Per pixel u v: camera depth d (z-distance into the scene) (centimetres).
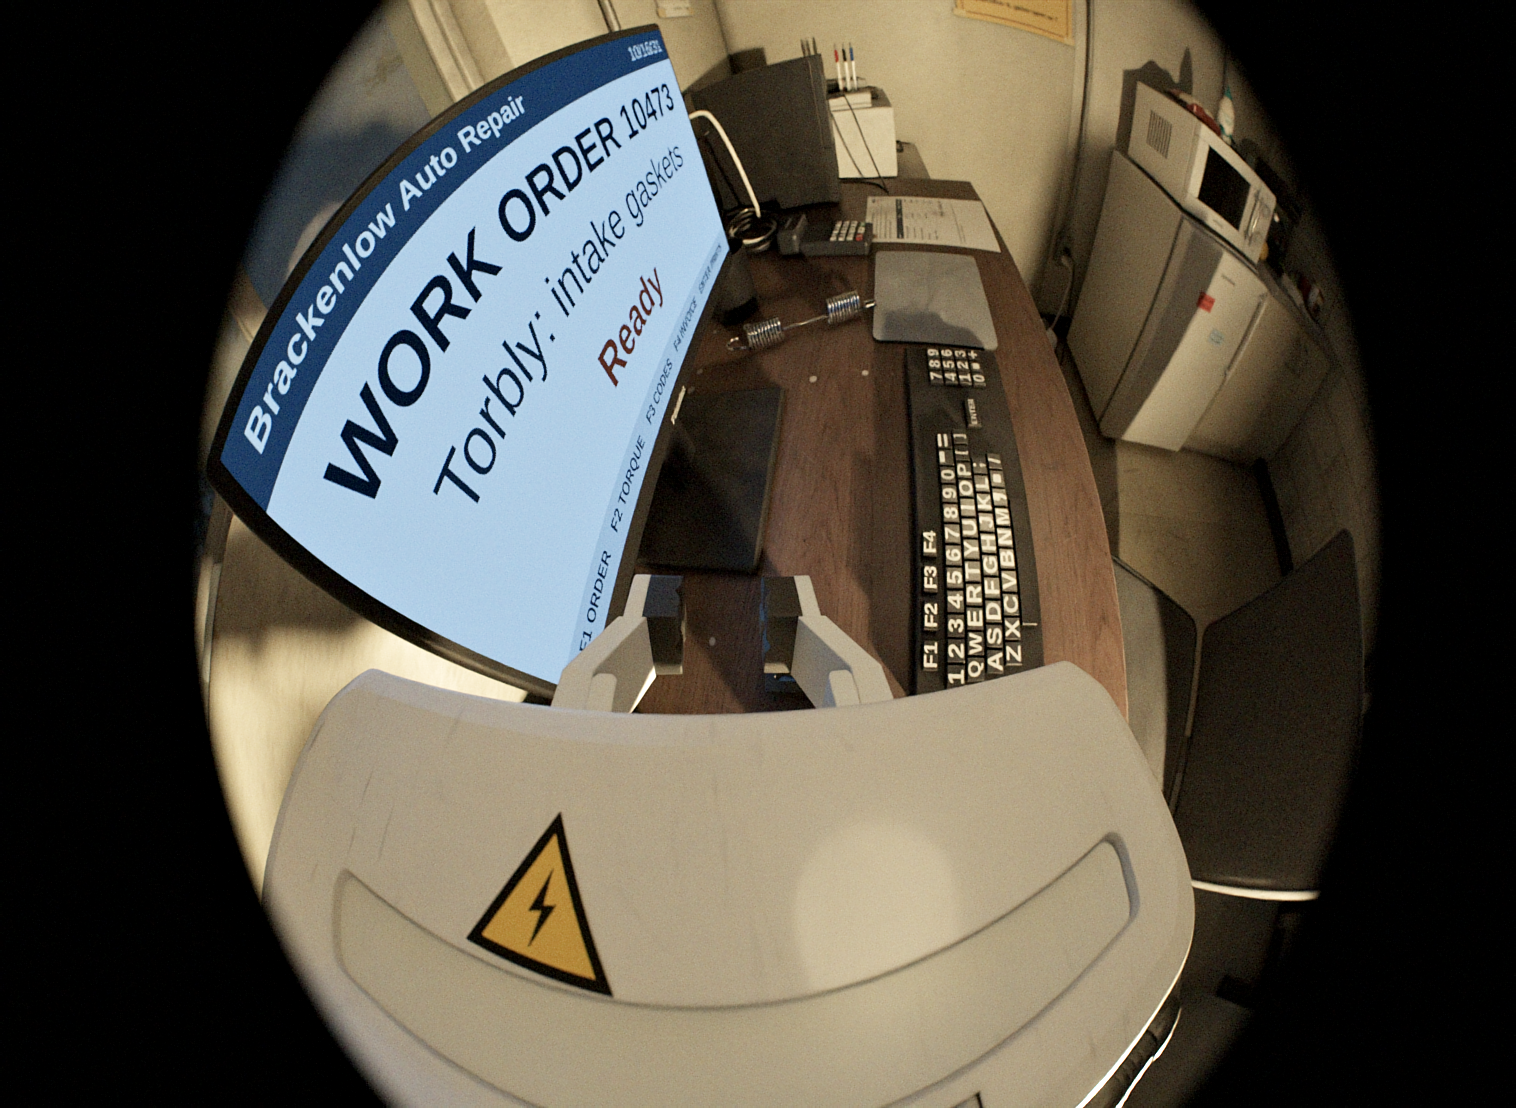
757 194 67.7
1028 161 77.0
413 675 21.1
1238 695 23.5
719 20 58.5
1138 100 30.2
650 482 31.1
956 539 32.2
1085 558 29.7
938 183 65.2
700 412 47.3
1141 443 100.7
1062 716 6.0
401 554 10.1
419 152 5.8
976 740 5.6
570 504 21.7
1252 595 60.9
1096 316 94.6
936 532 33.6
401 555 10.1
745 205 70.1
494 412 15.1
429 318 10.0
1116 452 102.9
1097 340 97.0
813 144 56.8
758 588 37.4
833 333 49.3
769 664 9.8
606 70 15.7
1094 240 87.1
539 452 18.7
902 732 5.7
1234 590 66.5
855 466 40.0
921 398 39.8
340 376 5.7
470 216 10.5
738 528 38.9
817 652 8.7
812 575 36.5
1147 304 62.6
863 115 59.8
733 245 51.0
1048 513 32.5
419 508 11.0
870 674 7.7
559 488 20.6
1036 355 40.2
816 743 5.5
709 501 41.2
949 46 55.6
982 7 39.9
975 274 48.3
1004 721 6.0
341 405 6.1
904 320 46.9
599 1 22.7
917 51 60.5
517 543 17.4
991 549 31.0
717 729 5.5
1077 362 115.5
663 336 31.1
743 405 45.7
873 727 5.8
